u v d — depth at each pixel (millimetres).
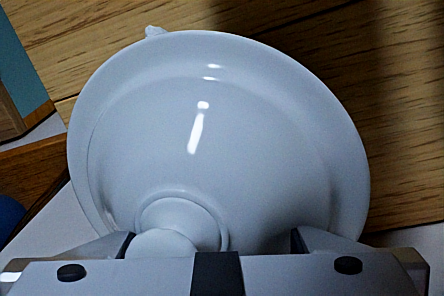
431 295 237
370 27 244
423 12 236
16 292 125
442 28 237
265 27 256
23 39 292
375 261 133
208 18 261
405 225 281
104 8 273
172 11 264
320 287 122
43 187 760
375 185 276
